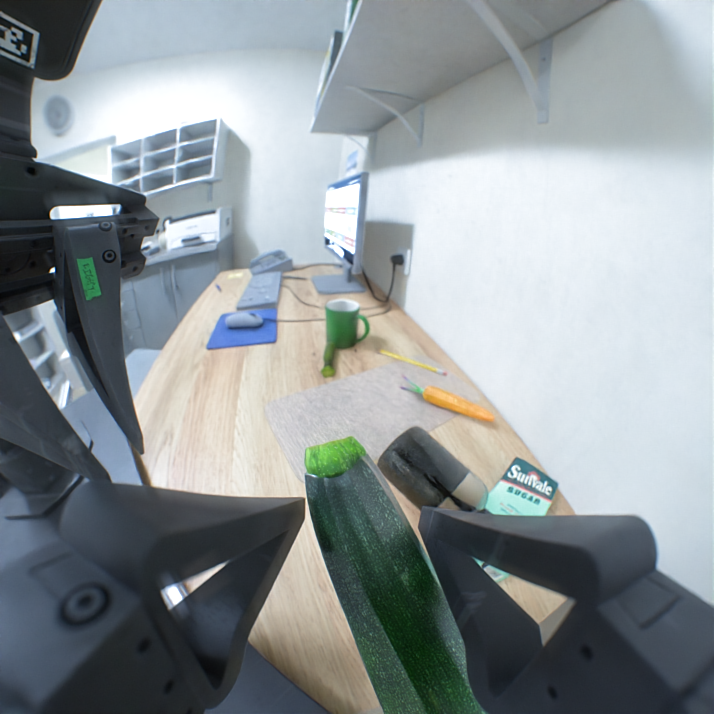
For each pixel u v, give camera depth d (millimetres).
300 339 654
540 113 204
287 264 1181
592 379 272
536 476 299
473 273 519
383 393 500
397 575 58
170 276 1241
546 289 341
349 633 158
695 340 109
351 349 631
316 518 75
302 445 379
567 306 305
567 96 148
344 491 75
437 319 688
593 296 254
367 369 568
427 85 374
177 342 599
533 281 365
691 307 109
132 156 891
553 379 348
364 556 63
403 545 68
